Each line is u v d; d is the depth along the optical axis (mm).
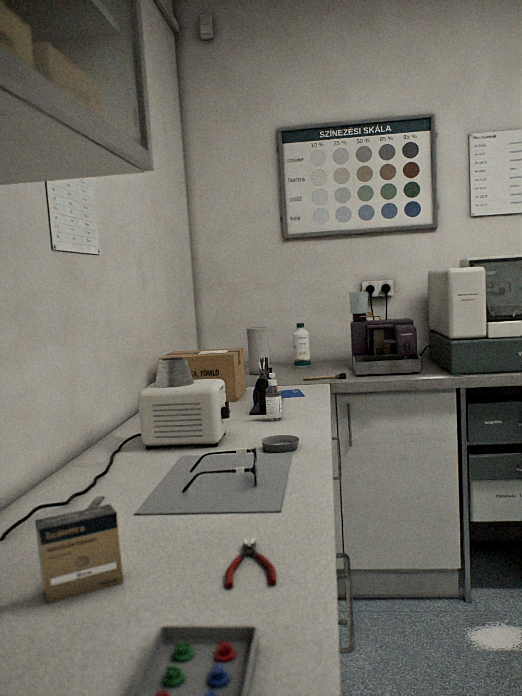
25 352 1291
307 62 2782
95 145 907
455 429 2321
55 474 1359
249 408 1939
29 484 1280
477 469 2341
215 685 599
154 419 1502
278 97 2814
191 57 2836
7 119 746
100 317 1726
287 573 832
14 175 1092
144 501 1142
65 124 793
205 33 2778
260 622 717
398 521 2387
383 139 2774
